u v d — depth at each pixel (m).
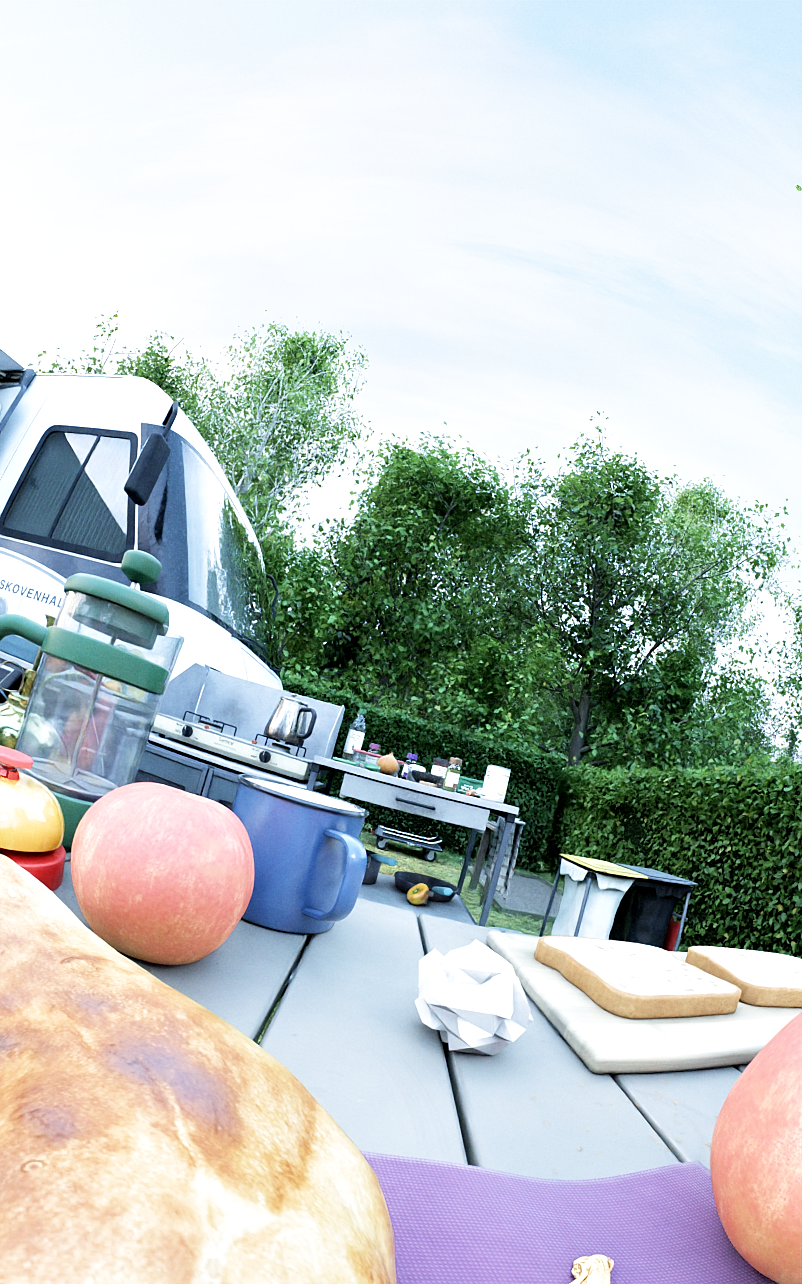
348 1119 0.110
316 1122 0.071
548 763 5.898
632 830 3.988
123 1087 0.056
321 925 0.275
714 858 2.725
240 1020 0.153
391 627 12.978
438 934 0.334
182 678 1.864
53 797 0.219
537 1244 0.061
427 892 1.471
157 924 0.158
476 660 9.131
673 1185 0.077
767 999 0.203
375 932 0.307
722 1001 0.197
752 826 2.411
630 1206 0.072
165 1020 0.081
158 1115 0.052
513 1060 0.162
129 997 0.086
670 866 3.232
